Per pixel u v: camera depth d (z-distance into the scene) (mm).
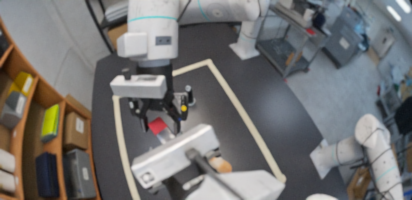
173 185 142
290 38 2459
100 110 707
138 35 172
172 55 226
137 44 176
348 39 1496
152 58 204
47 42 680
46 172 343
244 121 677
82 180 614
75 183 679
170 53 220
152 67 220
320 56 2219
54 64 823
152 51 199
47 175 337
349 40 1481
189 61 899
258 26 725
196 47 979
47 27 639
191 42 1014
